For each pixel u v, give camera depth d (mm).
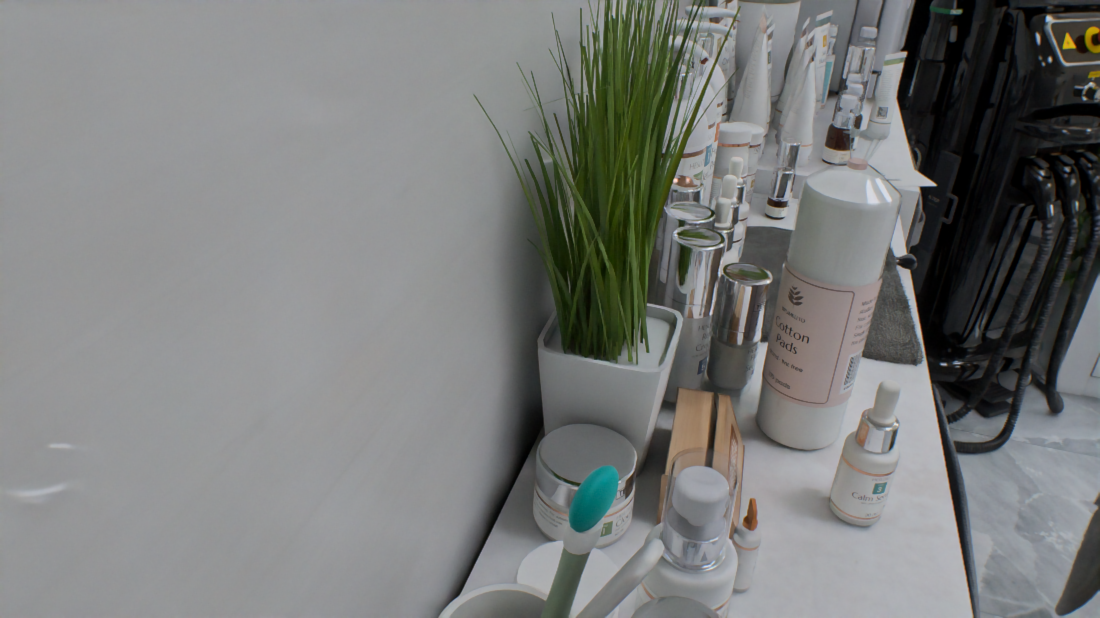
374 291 317
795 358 576
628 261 518
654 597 374
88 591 196
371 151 294
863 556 522
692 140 698
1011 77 1804
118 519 201
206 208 212
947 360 2085
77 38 165
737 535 475
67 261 172
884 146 1132
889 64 1111
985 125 1883
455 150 372
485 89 395
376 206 306
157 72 188
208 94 205
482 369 471
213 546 242
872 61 1162
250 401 248
